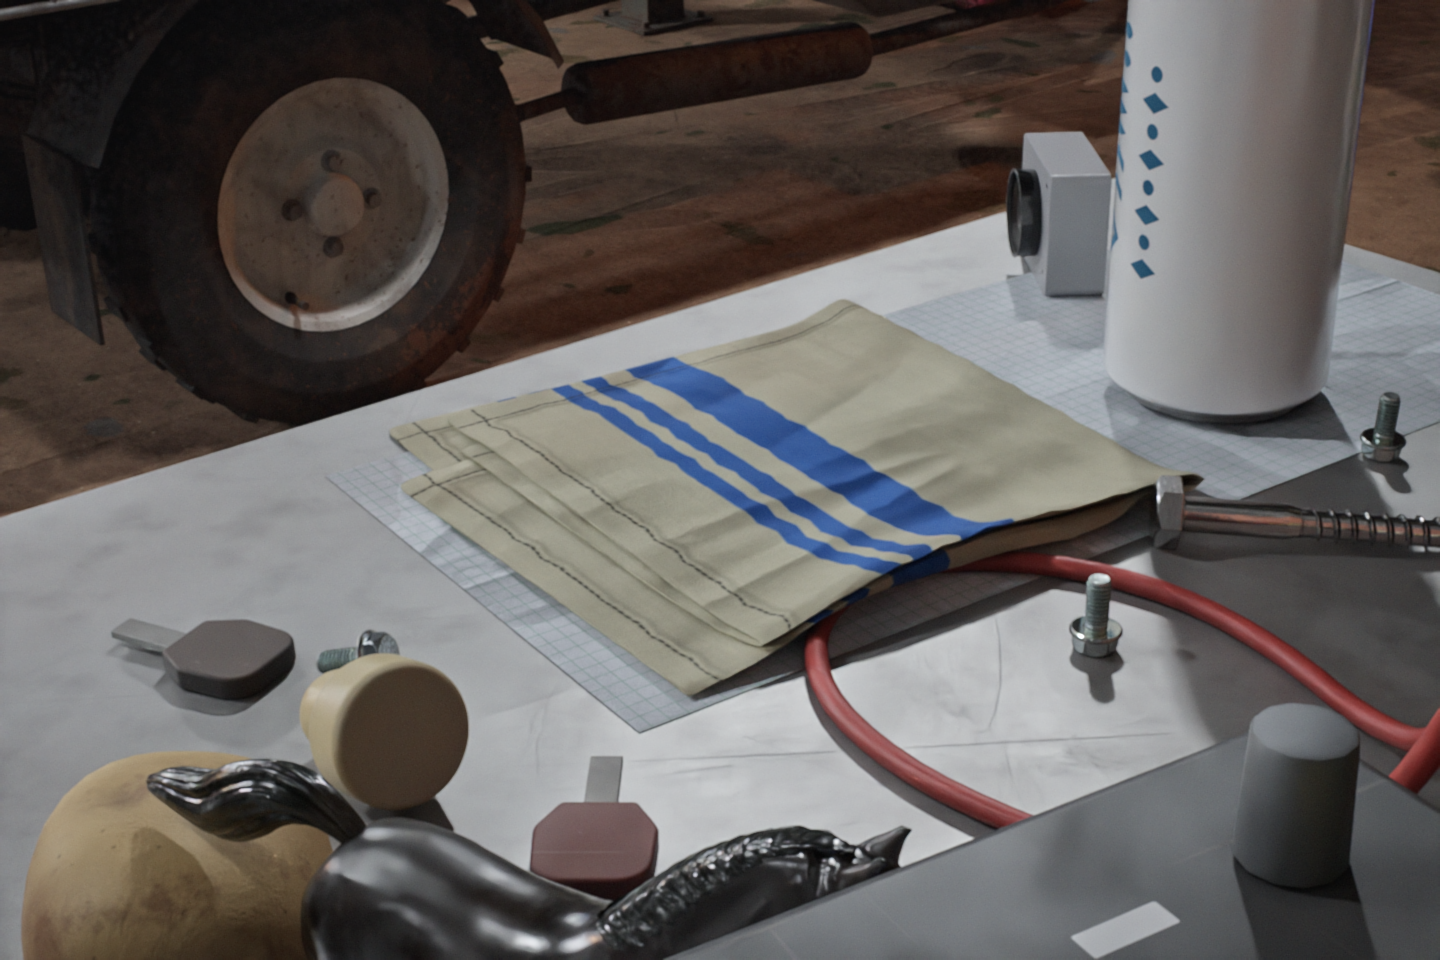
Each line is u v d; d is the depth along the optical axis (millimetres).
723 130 3804
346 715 422
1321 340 597
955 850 222
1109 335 616
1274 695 474
